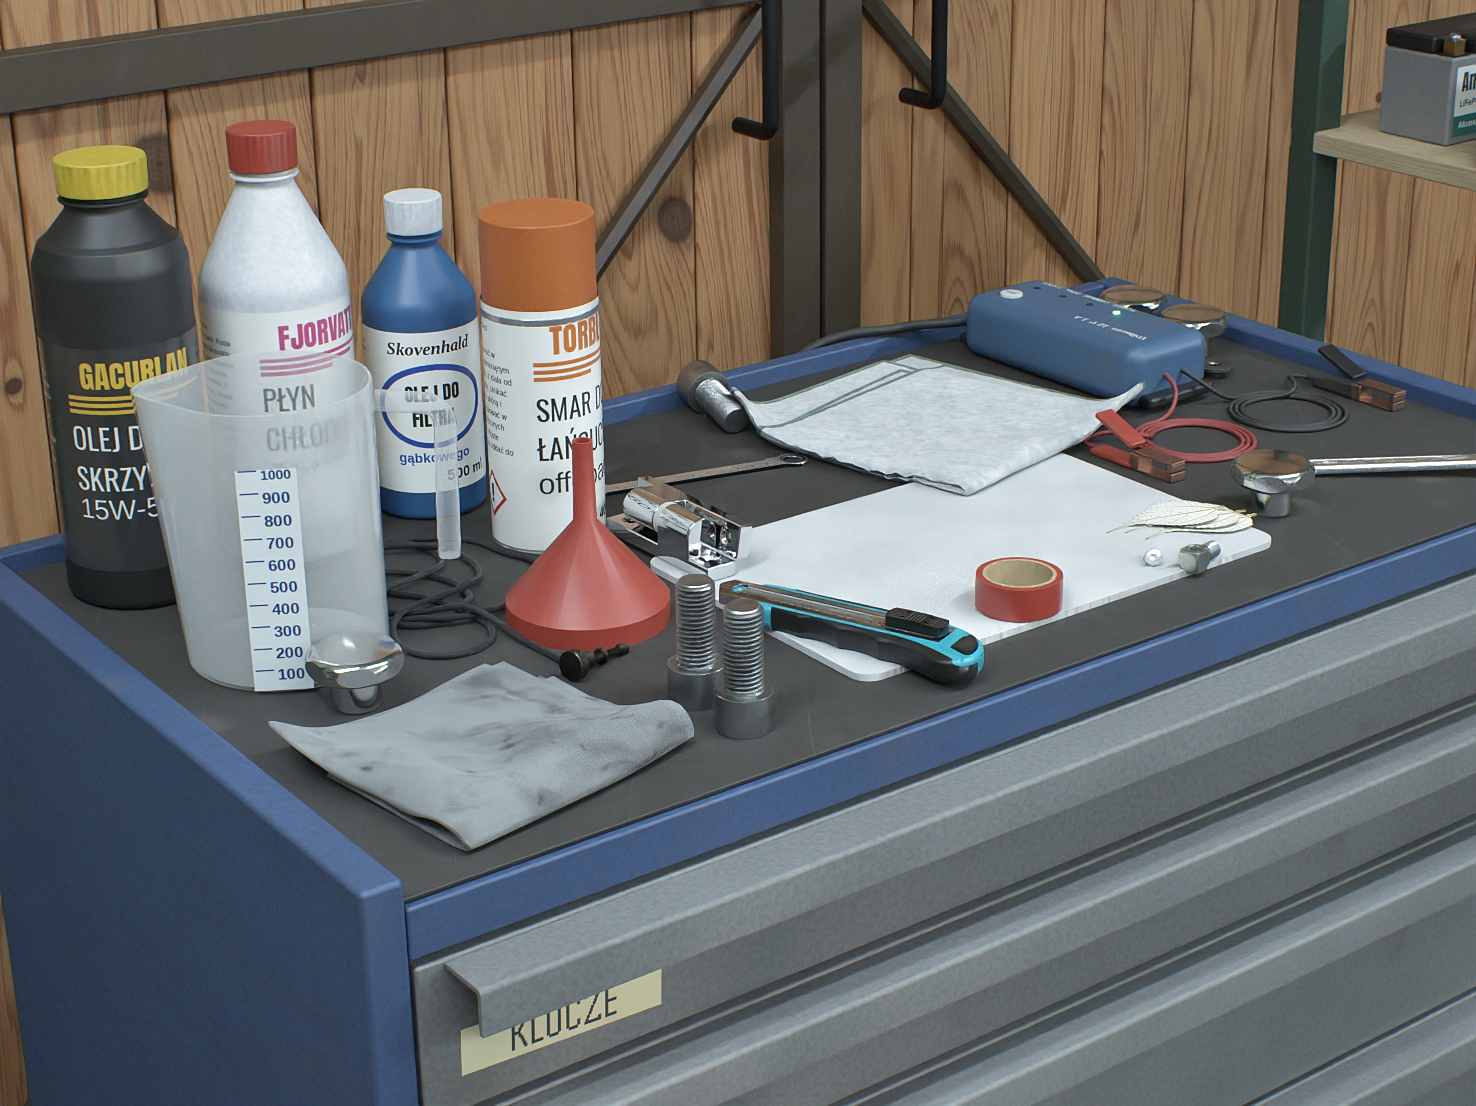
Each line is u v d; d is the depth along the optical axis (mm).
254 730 1275
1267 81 2542
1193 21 2457
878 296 2318
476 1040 1162
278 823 1160
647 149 2118
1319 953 1490
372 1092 1139
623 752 1220
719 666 1290
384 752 1215
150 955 1340
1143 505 1531
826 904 1273
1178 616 1390
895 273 2322
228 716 1290
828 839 1238
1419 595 1497
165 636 1382
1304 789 1464
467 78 1996
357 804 1201
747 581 1432
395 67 1955
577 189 2092
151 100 1845
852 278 2264
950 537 1488
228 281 1413
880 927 1302
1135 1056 1463
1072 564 1448
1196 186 2525
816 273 2238
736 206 2191
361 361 2015
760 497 1563
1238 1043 1520
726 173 2174
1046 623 1382
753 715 1255
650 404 1707
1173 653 1376
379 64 1946
